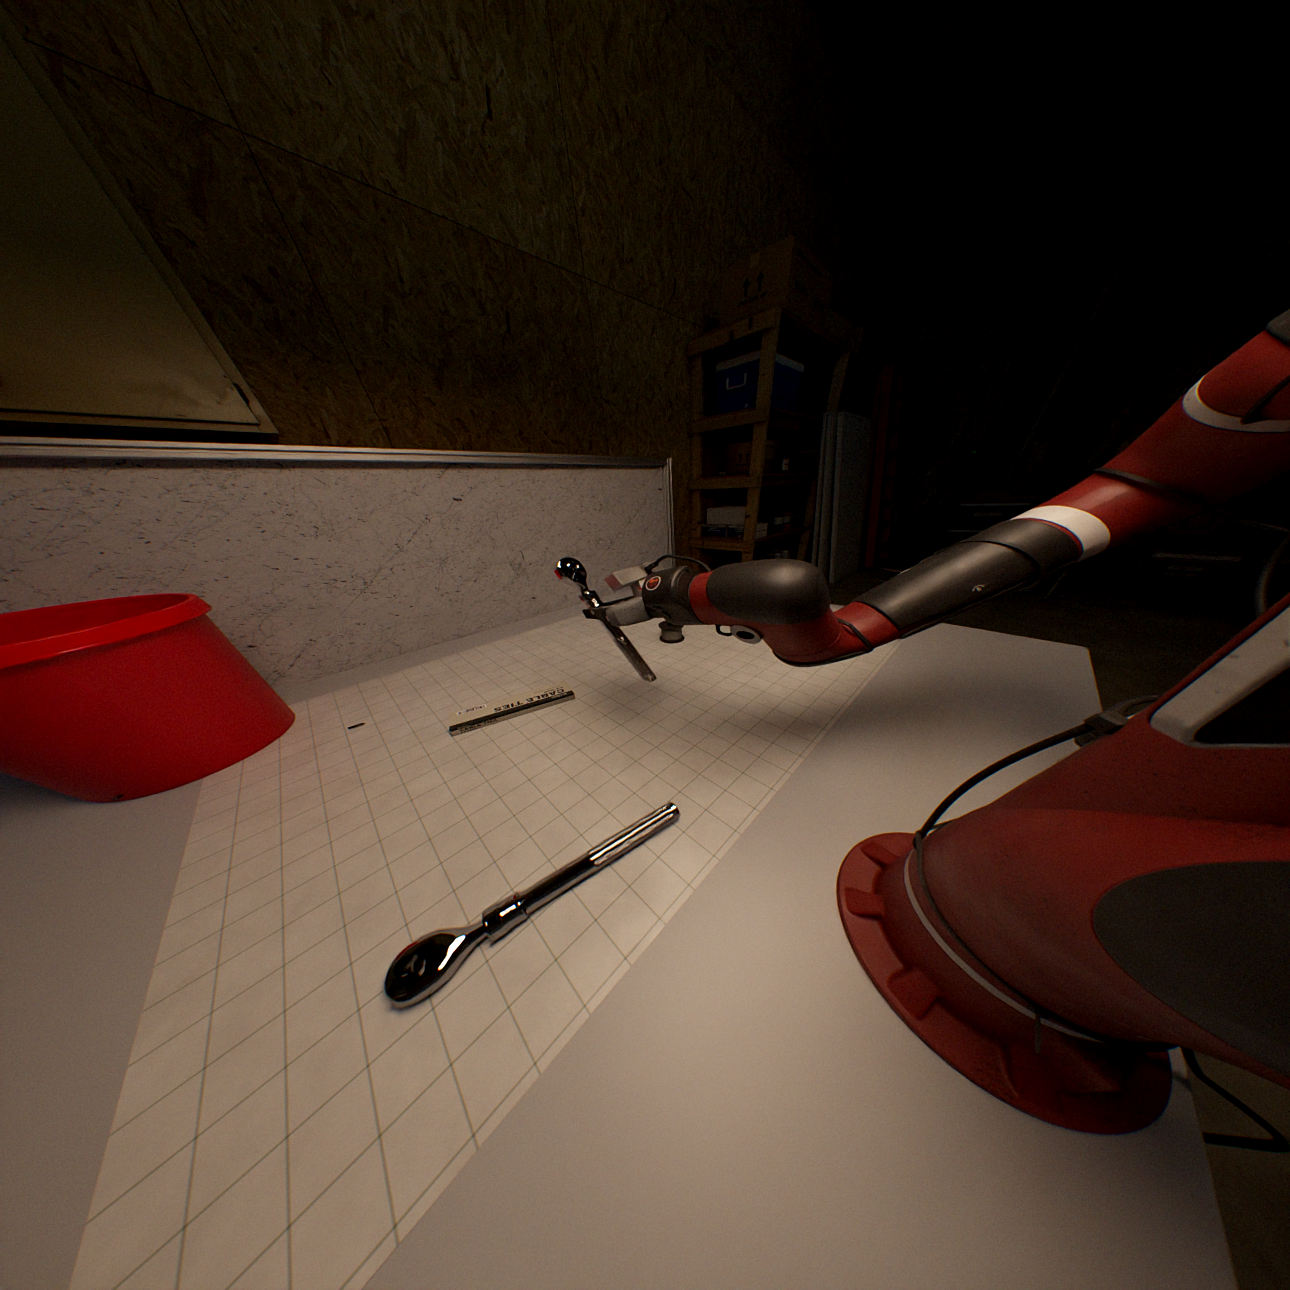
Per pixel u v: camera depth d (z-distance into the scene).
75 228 0.734
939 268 4.509
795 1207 0.193
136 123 0.873
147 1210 0.201
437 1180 0.206
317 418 1.280
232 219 1.012
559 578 0.522
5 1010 0.288
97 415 0.841
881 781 0.462
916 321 4.664
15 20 0.751
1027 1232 0.184
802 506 3.760
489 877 0.369
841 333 2.579
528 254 1.523
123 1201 0.205
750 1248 0.184
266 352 1.144
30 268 0.720
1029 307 4.294
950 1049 0.239
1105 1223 0.185
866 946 0.293
